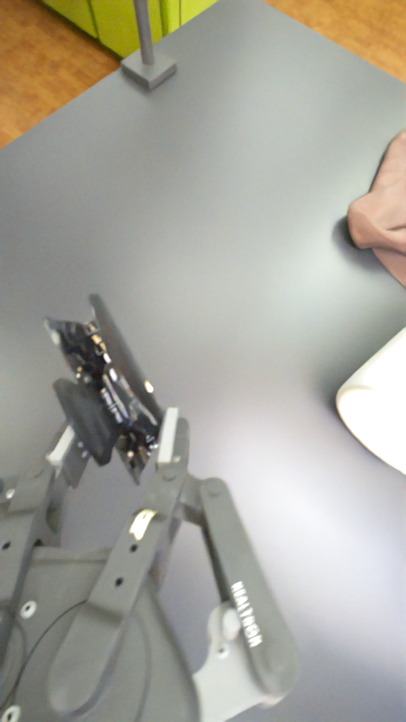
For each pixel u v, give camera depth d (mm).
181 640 242
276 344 314
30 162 370
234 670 73
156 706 64
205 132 393
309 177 378
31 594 81
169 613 246
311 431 291
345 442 289
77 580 84
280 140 393
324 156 388
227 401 296
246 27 454
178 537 262
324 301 330
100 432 134
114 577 79
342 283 337
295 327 320
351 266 343
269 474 279
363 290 335
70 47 1756
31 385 295
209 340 313
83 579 84
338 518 270
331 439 289
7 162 369
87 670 63
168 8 1274
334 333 320
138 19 363
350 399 247
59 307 318
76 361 145
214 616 82
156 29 1357
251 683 71
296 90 420
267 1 1933
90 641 67
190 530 264
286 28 456
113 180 367
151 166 375
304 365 309
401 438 229
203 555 259
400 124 408
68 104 399
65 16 1698
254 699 69
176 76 420
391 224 343
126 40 1522
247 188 370
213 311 323
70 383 131
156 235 347
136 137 387
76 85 1673
